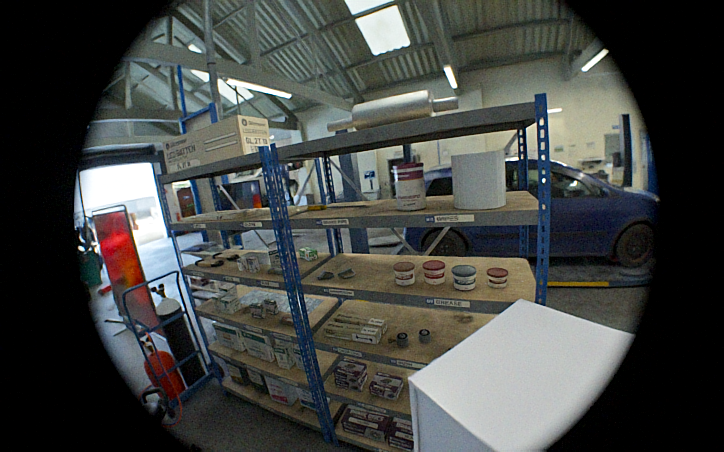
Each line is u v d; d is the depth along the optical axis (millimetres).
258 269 1532
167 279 5092
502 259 1256
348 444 1527
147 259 6973
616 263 2946
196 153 1525
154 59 2564
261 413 1818
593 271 2916
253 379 1884
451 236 3603
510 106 754
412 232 3835
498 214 842
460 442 409
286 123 8655
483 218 864
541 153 747
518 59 5953
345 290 1175
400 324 1400
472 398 437
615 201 2670
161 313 1888
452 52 5746
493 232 3339
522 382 448
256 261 1520
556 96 5979
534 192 4359
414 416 524
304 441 1568
